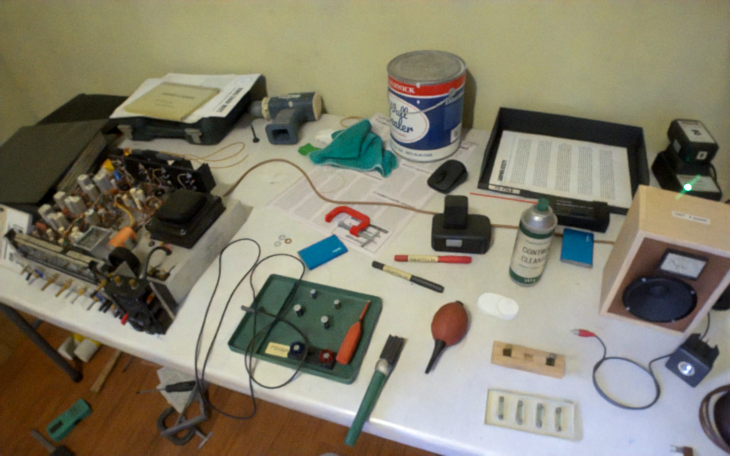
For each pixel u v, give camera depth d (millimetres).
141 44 1235
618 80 898
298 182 962
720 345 600
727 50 778
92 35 1266
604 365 600
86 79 1408
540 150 966
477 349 637
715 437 502
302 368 618
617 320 651
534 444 533
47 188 898
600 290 693
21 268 814
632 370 590
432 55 948
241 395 1398
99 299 727
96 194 860
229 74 1194
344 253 792
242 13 1072
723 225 524
